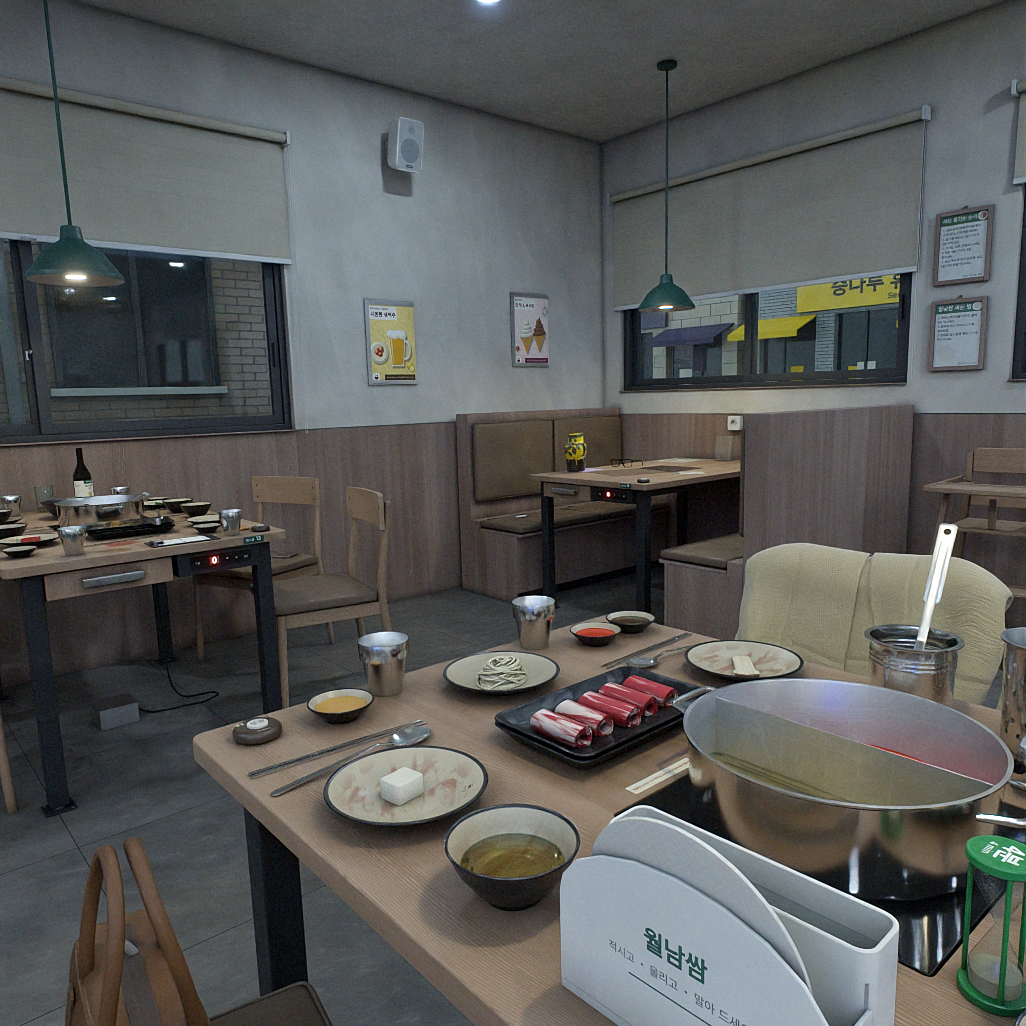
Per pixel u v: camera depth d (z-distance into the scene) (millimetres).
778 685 895
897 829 623
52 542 2482
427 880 689
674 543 5168
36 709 2222
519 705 992
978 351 3665
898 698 848
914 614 1460
